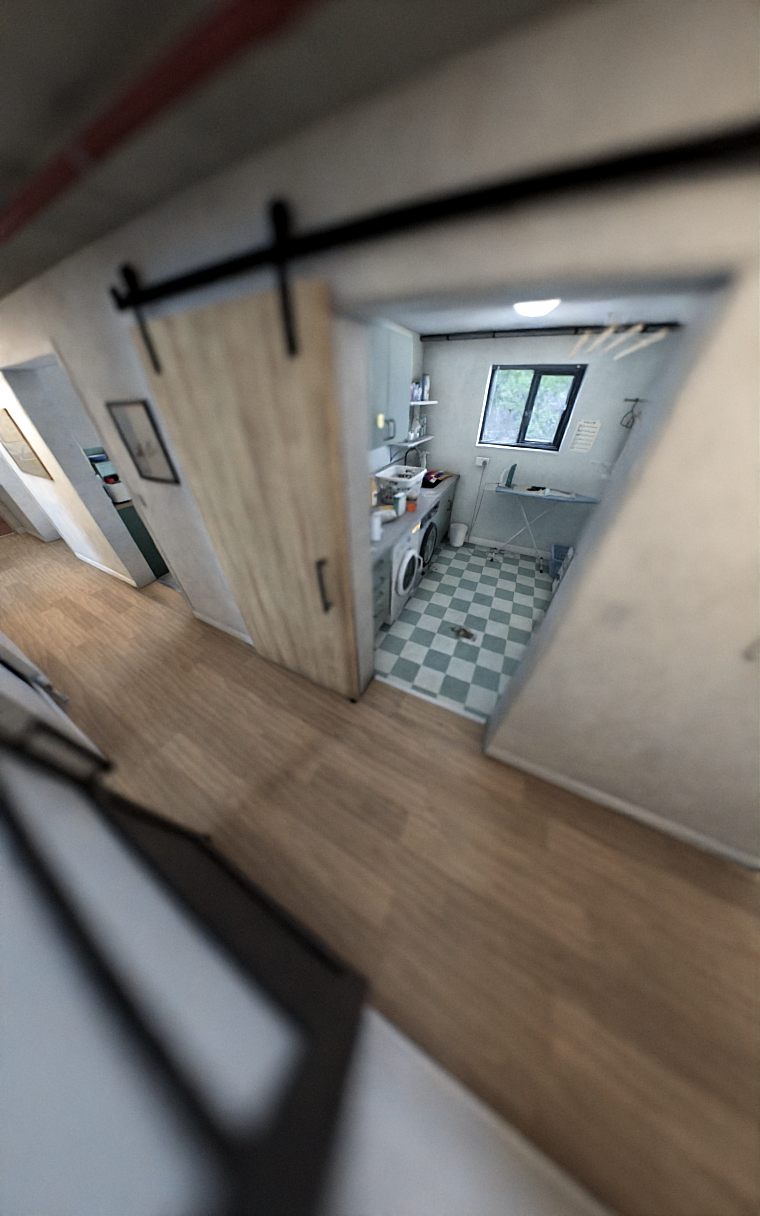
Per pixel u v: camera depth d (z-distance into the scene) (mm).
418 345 2711
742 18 313
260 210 667
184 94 393
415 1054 796
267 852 1264
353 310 726
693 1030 854
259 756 1621
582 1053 831
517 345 2502
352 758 1617
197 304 887
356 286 675
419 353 2783
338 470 971
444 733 1734
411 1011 907
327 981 719
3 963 211
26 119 489
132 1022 232
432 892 1155
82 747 701
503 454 3079
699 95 355
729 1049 821
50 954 248
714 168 382
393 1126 450
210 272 769
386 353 1691
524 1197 498
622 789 1276
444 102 456
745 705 806
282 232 628
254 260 702
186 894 557
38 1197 126
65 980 237
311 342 747
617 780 1257
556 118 418
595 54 371
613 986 937
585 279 504
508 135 448
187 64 361
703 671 812
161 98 400
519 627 2503
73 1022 211
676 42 340
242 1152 194
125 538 2764
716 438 543
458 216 505
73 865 396
